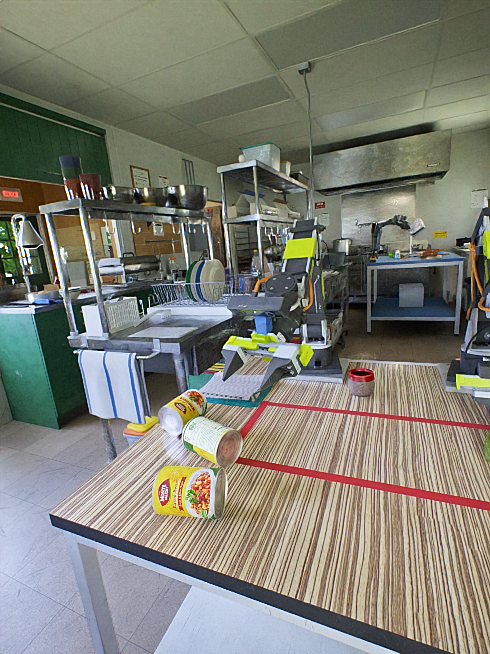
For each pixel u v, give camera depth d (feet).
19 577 4.339
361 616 1.234
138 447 2.460
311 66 9.002
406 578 1.356
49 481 6.212
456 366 3.150
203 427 2.195
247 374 3.686
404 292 14.616
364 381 2.854
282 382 3.389
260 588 1.379
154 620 3.684
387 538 1.542
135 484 2.062
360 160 15.971
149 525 1.738
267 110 11.668
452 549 1.461
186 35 7.256
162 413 2.577
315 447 2.271
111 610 3.829
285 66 8.910
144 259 11.095
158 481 1.728
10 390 8.556
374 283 17.092
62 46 7.253
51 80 8.550
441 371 3.188
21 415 8.642
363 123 13.884
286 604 1.344
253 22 7.030
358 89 10.655
